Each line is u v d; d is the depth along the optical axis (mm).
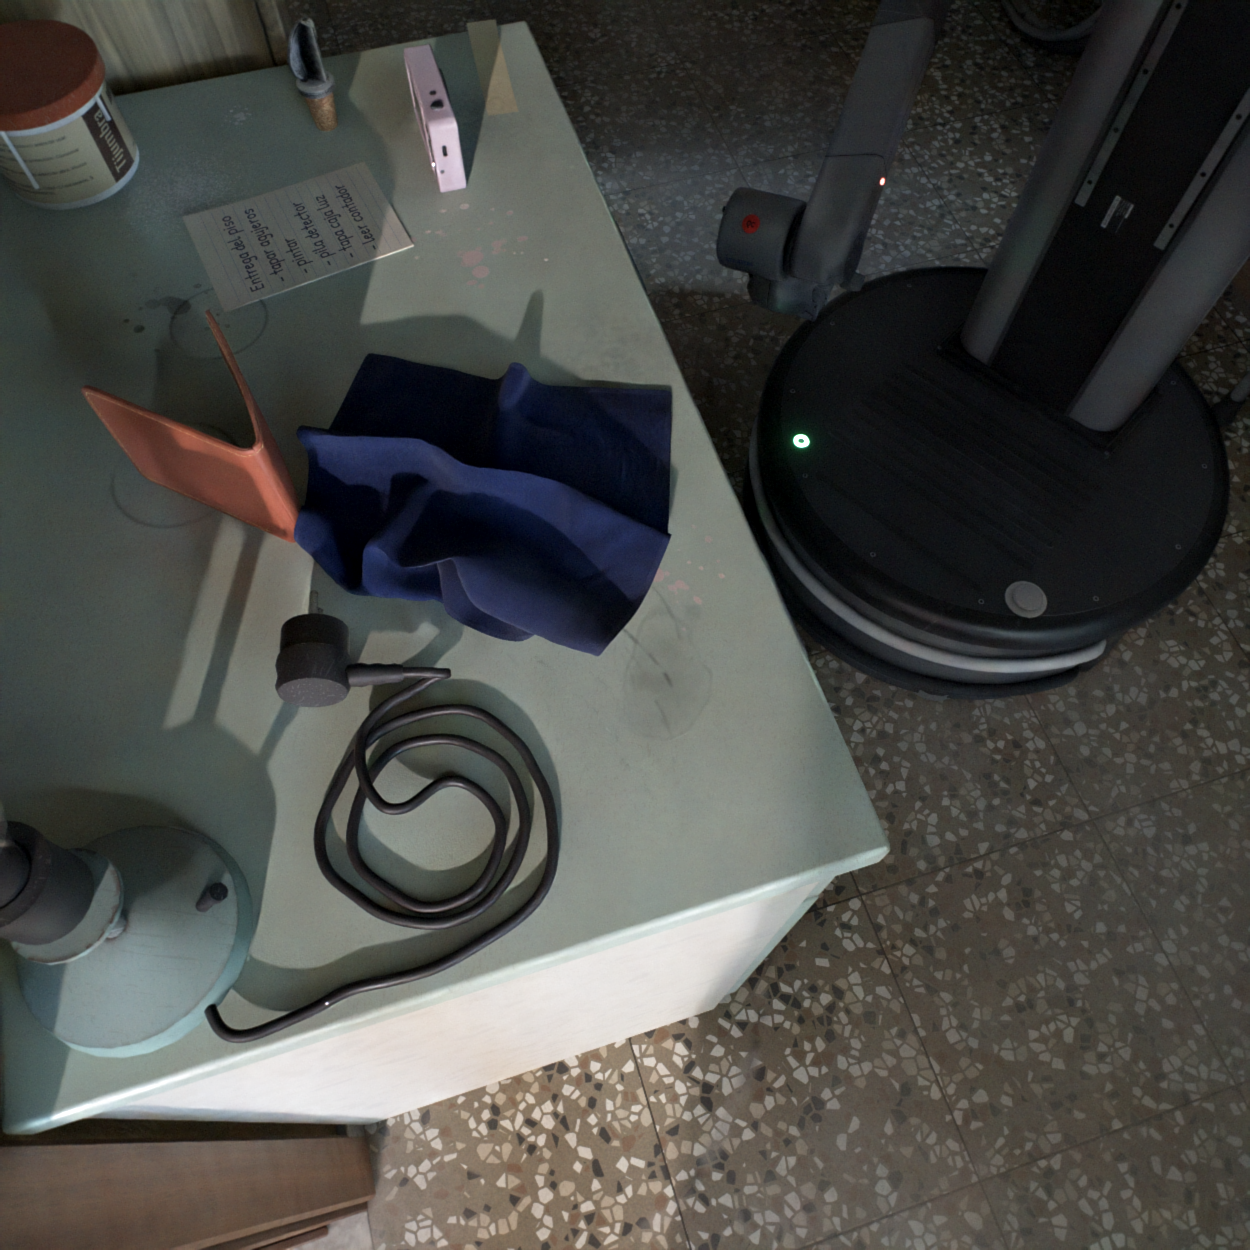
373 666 535
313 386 652
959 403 1278
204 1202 649
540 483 581
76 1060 465
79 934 412
